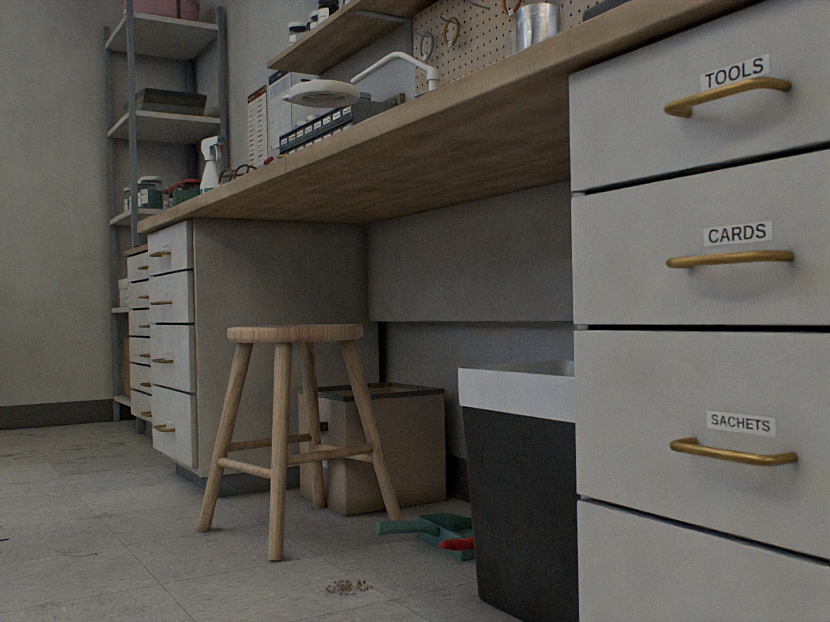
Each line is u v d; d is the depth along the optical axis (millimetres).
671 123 777
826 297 648
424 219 2151
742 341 715
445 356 2202
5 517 2045
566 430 1167
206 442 2190
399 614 1334
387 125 1195
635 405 824
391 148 1313
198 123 3632
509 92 989
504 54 1902
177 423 2295
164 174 4031
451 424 2185
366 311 2426
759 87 660
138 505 2145
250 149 3431
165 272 2371
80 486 2402
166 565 1623
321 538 1793
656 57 790
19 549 1758
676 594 784
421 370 2309
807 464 665
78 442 3255
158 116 3509
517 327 1935
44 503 2191
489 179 1647
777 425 688
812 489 662
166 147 4037
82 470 2654
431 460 2103
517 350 1937
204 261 2188
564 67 891
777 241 684
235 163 3604
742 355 715
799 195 666
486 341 2042
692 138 756
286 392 1708
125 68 3942
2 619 1349
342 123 2335
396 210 2120
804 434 667
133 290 3293
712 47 735
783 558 686
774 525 692
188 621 1323
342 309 2388
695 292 757
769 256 659
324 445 1999
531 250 1780
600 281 862
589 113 870
